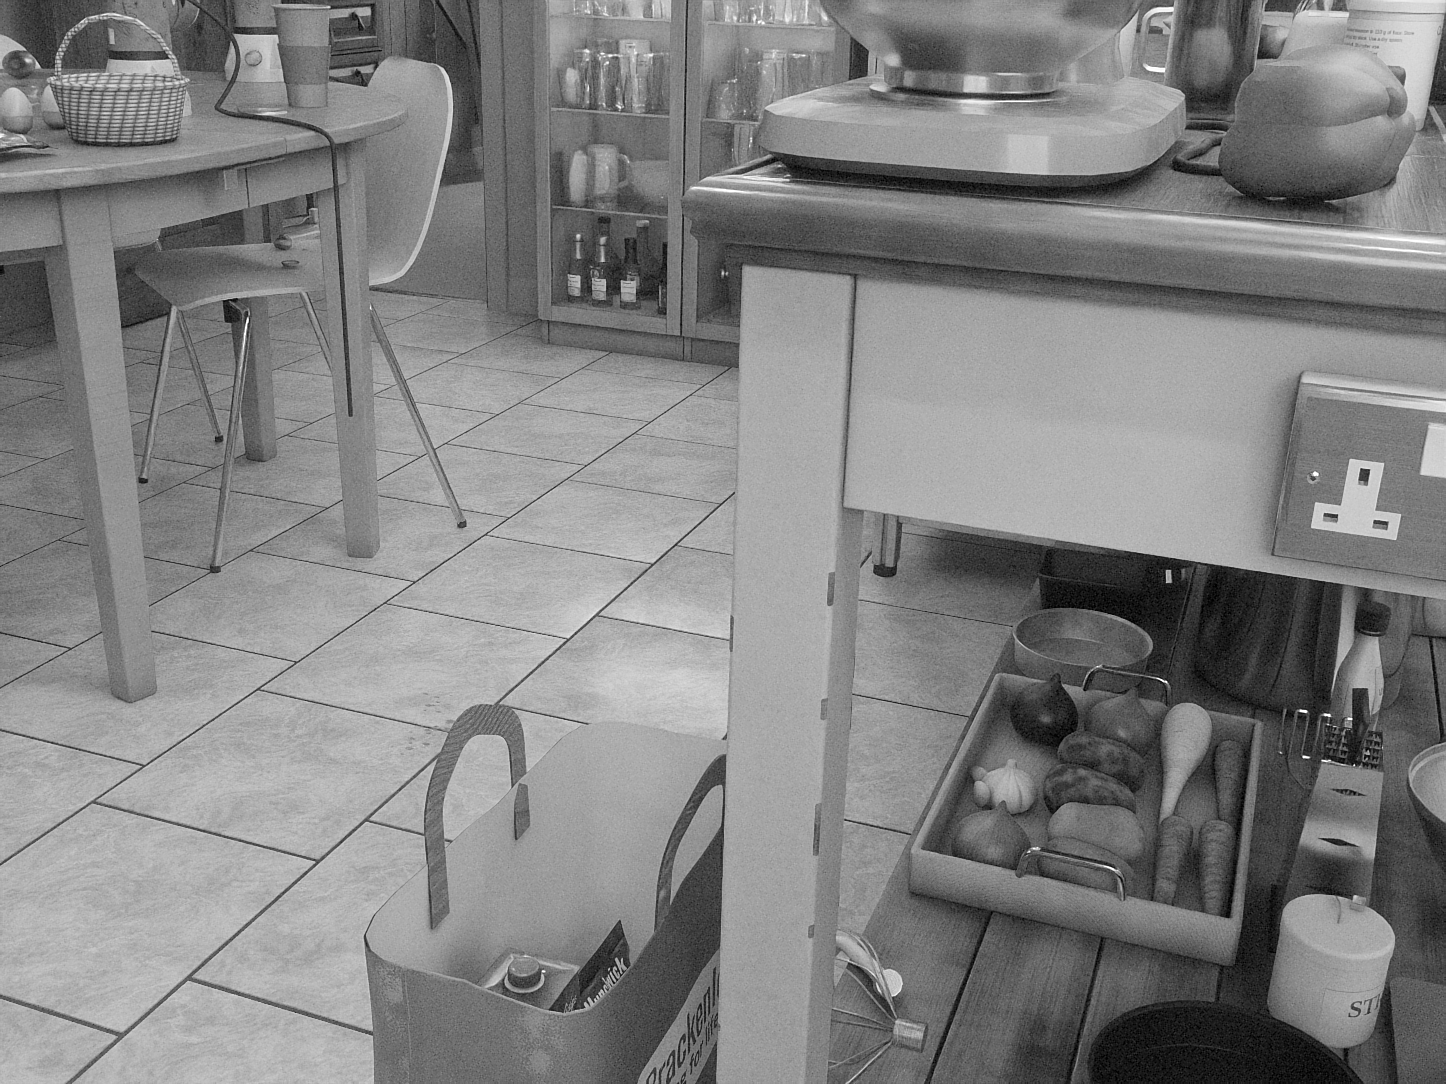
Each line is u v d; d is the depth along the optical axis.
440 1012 1.082
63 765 1.976
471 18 6.435
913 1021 1.127
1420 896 1.433
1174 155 0.926
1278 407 0.758
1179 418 0.777
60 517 2.784
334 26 5.085
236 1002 1.555
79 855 1.789
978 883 1.386
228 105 2.434
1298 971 1.228
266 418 3.074
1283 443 0.763
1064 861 1.345
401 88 2.792
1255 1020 1.207
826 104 0.805
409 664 2.270
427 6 6.271
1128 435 0.790
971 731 1.614
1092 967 1.321
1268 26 1.603
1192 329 0.760
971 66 0.801
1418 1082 1.174
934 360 0.813
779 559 0.877
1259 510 0.779
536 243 4.258
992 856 1.388
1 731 2.057
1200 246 0.715
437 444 3.230
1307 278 0.707
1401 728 1.741
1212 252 0.714
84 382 1.955
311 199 5.663
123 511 2.044
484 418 3.409
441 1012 1.081
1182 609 2.036
